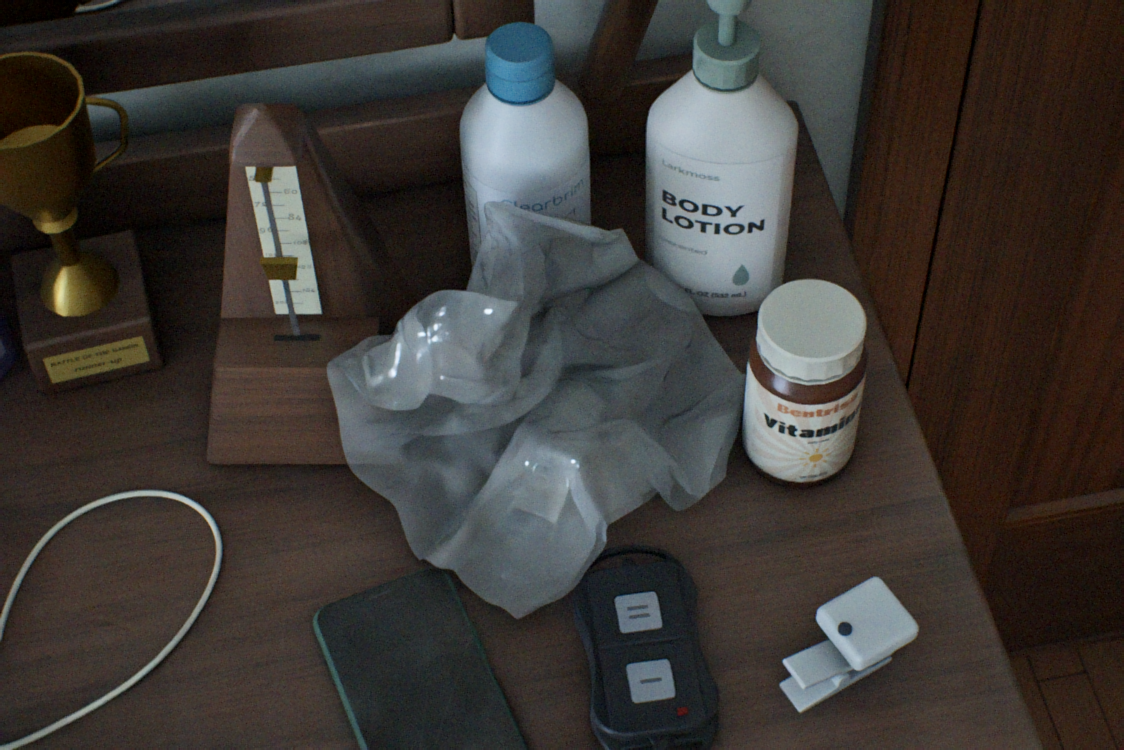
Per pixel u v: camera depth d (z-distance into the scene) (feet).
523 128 3.249
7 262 3.753
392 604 3.227
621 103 3.771
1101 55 4.182
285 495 3.405
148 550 3.342
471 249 3.551
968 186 4.438
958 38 3.981
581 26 3.816
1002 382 5.090
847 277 3.681
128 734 3.128
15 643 3.236
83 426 3.507
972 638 3.199
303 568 3.312
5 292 3.706
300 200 3.110
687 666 3.107
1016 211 4.543
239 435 3.372
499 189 3.323
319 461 3.409
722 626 3.224
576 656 3.196
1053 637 6.303
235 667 3.198
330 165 3.156
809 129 4.176
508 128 3.252
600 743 3.098
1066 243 4.676
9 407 3.538
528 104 3.228
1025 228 4.600
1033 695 6.266
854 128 4.201
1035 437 5.413
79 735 3.129
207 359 3.595
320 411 3.331
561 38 3.831
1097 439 5.484
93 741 3.122
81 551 3.344
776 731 3.104
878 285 4.576
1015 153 4.380
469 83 3.878
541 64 3.177
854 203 4.315
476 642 3.182
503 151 3.266
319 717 3.138
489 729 3.082
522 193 3.319
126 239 3.585
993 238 4.606
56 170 3.157
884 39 3.915
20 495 3.418
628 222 3.780
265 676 3.186
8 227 3.714
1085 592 6.102
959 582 3.265
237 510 3.388
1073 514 5.712
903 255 4.505
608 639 3.140
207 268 3.732
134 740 3.121
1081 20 4.085
